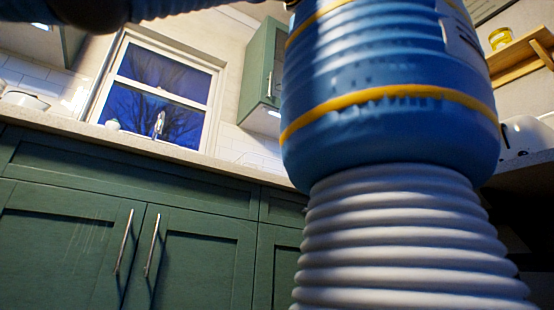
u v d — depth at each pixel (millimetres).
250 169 1027
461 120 428
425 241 378
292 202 1130
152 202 851
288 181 1097
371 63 458
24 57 1327
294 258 1043
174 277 816
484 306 331
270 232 1022
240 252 937
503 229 1174
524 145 920
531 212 1097
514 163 851
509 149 951
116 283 734
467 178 508
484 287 347
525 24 1317
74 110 1352
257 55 1819
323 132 477
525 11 1333
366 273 376
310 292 428
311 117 499
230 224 954
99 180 799
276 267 993
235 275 901
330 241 441
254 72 1777
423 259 362
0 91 818
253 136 1853
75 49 1402
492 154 478
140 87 1668
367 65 460
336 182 502
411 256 365
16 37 1235
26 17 397
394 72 438
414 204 412
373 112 432
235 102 1887
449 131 423
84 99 1394
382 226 412
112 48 1645
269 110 1616
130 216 768
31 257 676
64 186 751
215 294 857
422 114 418
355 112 445
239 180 1033
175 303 794
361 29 487
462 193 444
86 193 771
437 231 382
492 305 333
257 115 1693
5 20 411
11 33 1217
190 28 1915
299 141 522
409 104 422
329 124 469
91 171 803
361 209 442
